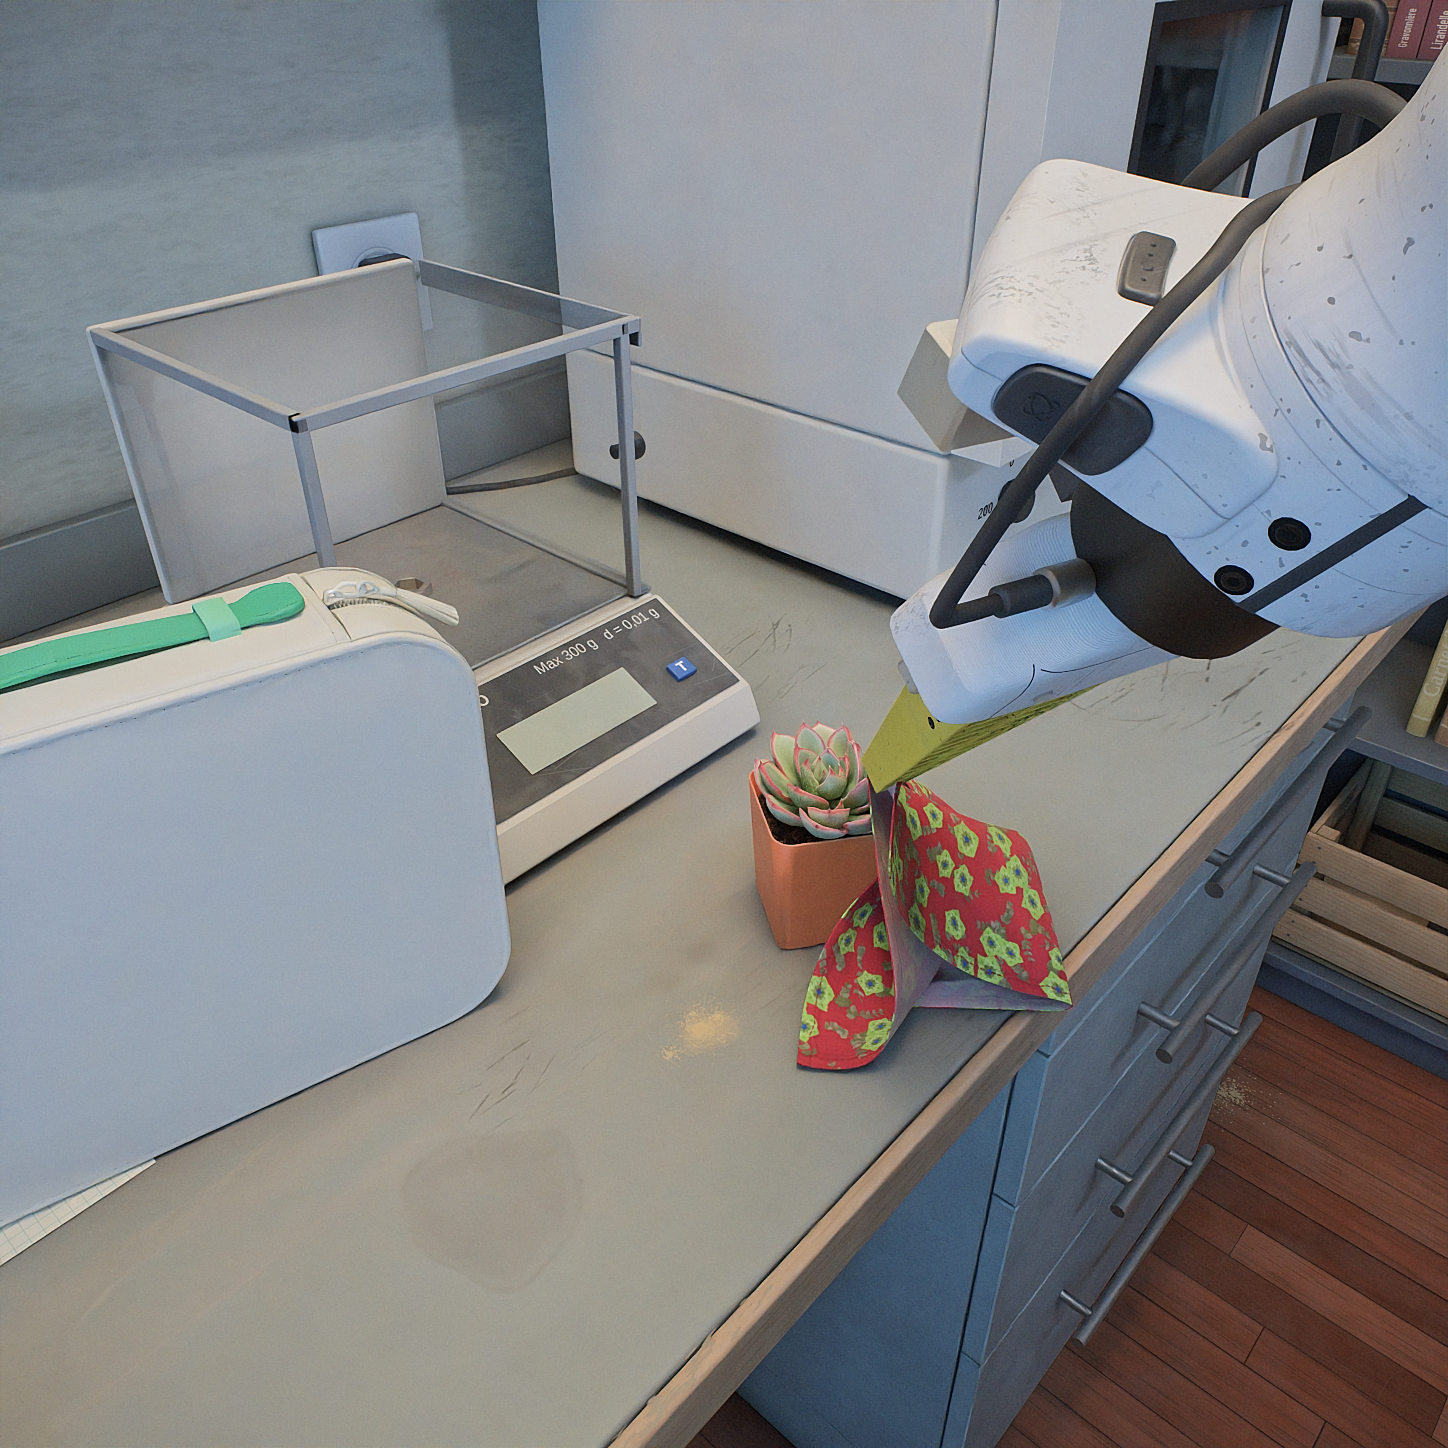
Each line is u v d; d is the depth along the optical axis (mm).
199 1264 412
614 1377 380
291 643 387
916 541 747
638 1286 405
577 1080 476
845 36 637
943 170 631
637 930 545
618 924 549
